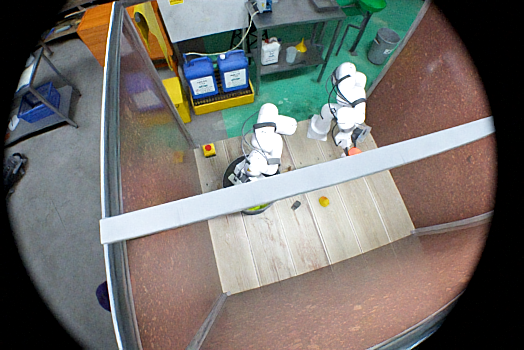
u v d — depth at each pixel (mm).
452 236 747
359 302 497
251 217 1243
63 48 3018
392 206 1257
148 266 407
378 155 330
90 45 1939
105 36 1890
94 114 2515
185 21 1905
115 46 448
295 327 470
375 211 1248
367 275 706
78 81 2726
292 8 1838
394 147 335
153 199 527
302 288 820
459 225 870
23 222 2025
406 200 1236
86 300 1779
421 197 1112
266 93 2590
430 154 331
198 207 303
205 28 2031
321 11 1827
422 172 1071
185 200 307
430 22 772
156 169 604
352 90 919
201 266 819
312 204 1268
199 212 301
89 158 2301
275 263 1154
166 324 400
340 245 1183
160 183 608
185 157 1058
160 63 2792
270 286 1038
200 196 309
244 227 1223
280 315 583
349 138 986
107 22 1776
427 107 944
